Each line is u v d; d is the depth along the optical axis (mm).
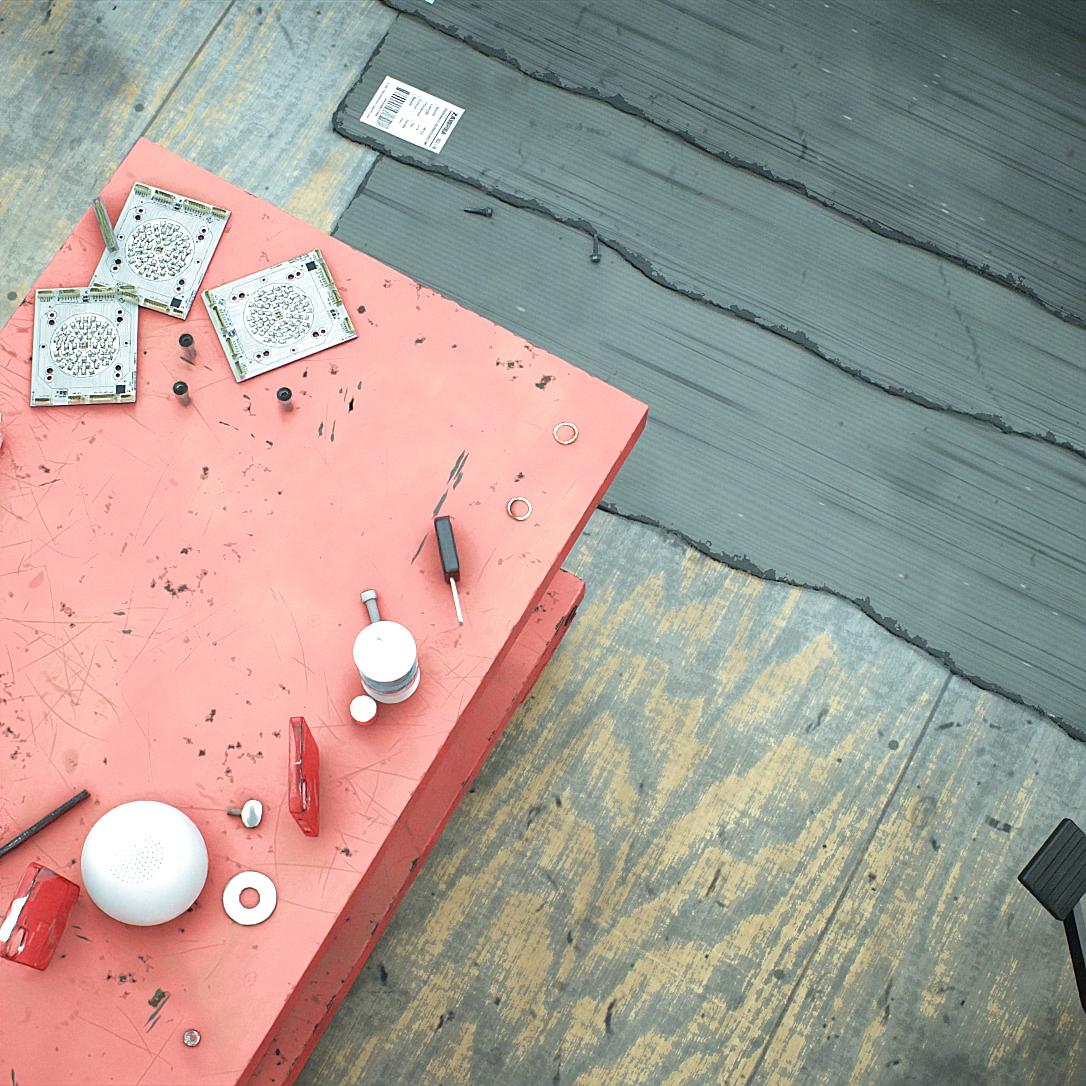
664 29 2536
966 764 2282
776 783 2272
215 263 1757
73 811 1617
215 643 1659
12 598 1667
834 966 2214
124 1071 1559
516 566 1683
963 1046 2191
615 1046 2185
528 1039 2185
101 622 1662
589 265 2446
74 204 2460
